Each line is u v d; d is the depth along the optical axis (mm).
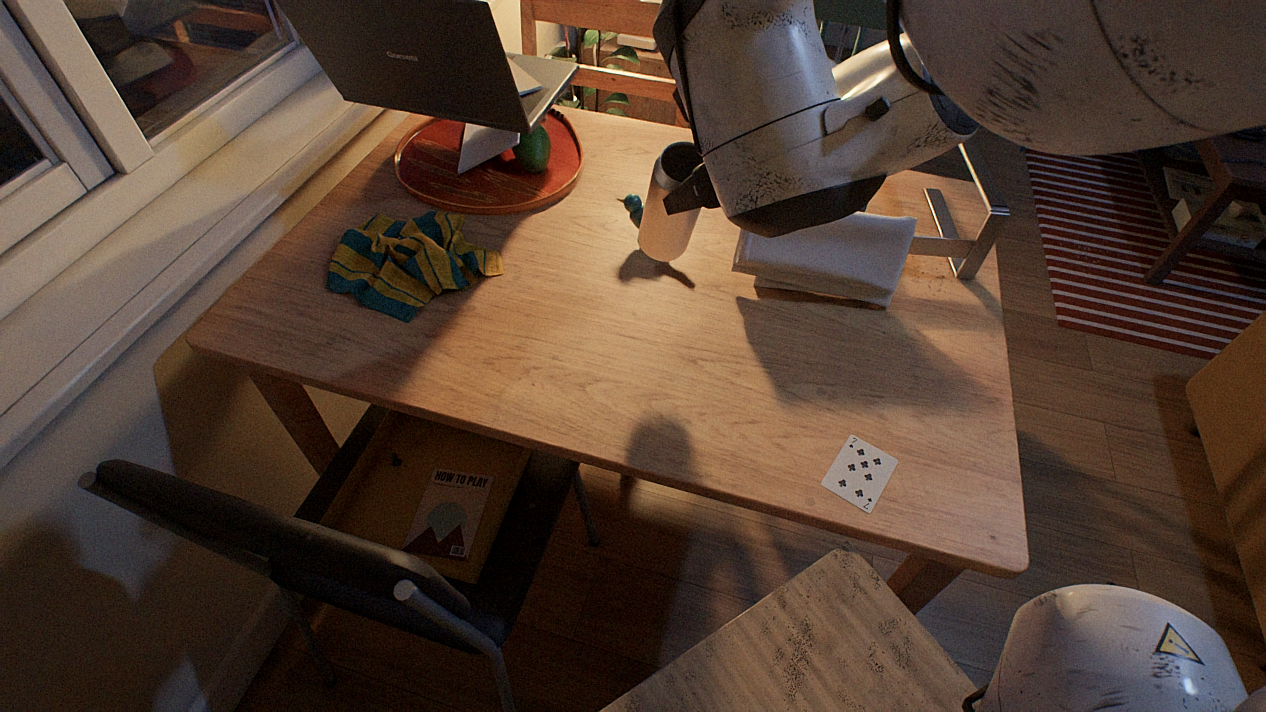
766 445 778
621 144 1199
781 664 629
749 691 612
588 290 944
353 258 963
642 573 1429
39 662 829
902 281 974
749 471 754
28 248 821
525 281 953
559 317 907
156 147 977
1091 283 2085
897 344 890
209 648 1142
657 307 925
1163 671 272
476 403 807
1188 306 2028
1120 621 294
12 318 813
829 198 396
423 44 850
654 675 619
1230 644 1351
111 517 889
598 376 840
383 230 1017
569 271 969
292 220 1099
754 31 369
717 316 916
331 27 869
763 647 639
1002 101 210
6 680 790
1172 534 1517
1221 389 1537
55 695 862
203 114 1041
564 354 863
